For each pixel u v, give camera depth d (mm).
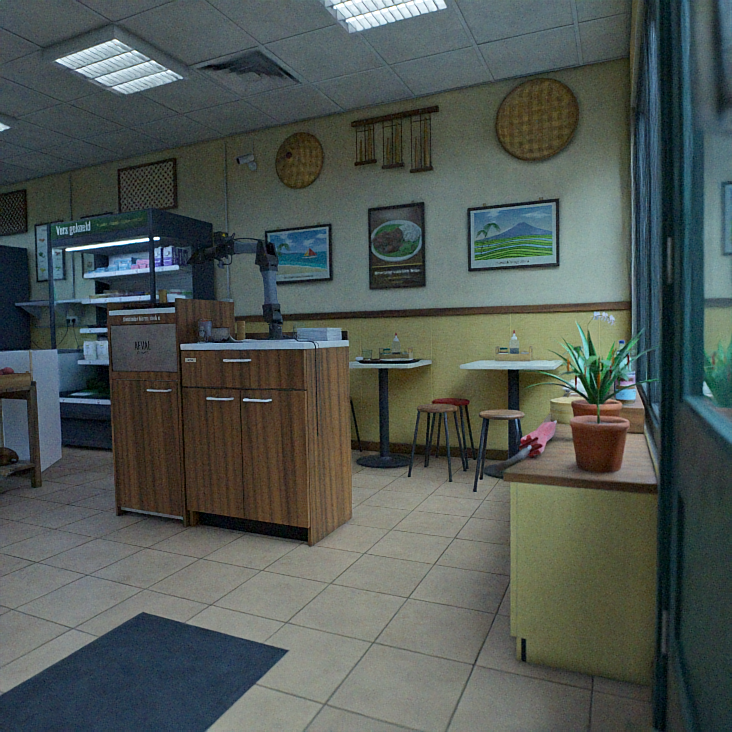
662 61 1207
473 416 4160
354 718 1356
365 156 4353
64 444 5023
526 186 3920
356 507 3048
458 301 4166
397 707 1394
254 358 2536
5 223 6263
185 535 2656
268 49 3456
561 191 3826
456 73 3834
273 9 3023
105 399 4644
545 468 1606
